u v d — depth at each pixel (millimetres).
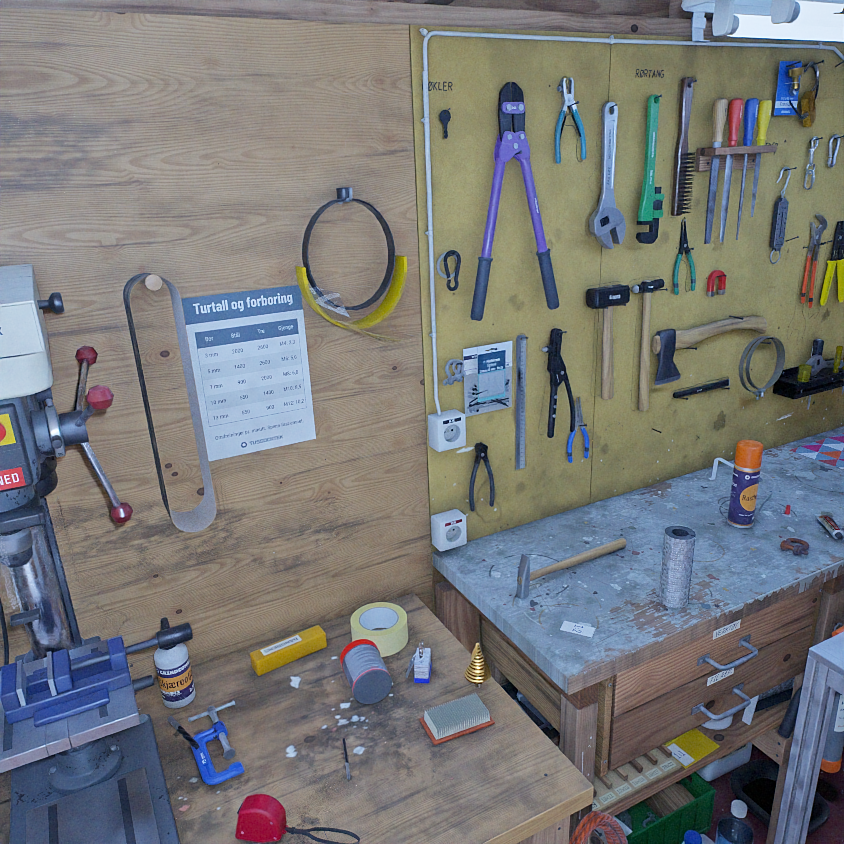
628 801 1507
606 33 1435
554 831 1141
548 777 1132
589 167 1511
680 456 1919
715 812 2069
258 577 1435
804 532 1632
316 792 1124
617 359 1710
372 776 1148
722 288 1781
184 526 1210
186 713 1299
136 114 1099
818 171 1839
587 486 1789
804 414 2120
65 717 919
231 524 1374
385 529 1544
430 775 1145
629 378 1746
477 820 1064
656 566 1525
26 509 836
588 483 1788
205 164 1165
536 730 1225
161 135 1123
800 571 1484
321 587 1512
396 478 1518
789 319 1960
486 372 1518
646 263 1663
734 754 2166
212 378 1273
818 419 2160
